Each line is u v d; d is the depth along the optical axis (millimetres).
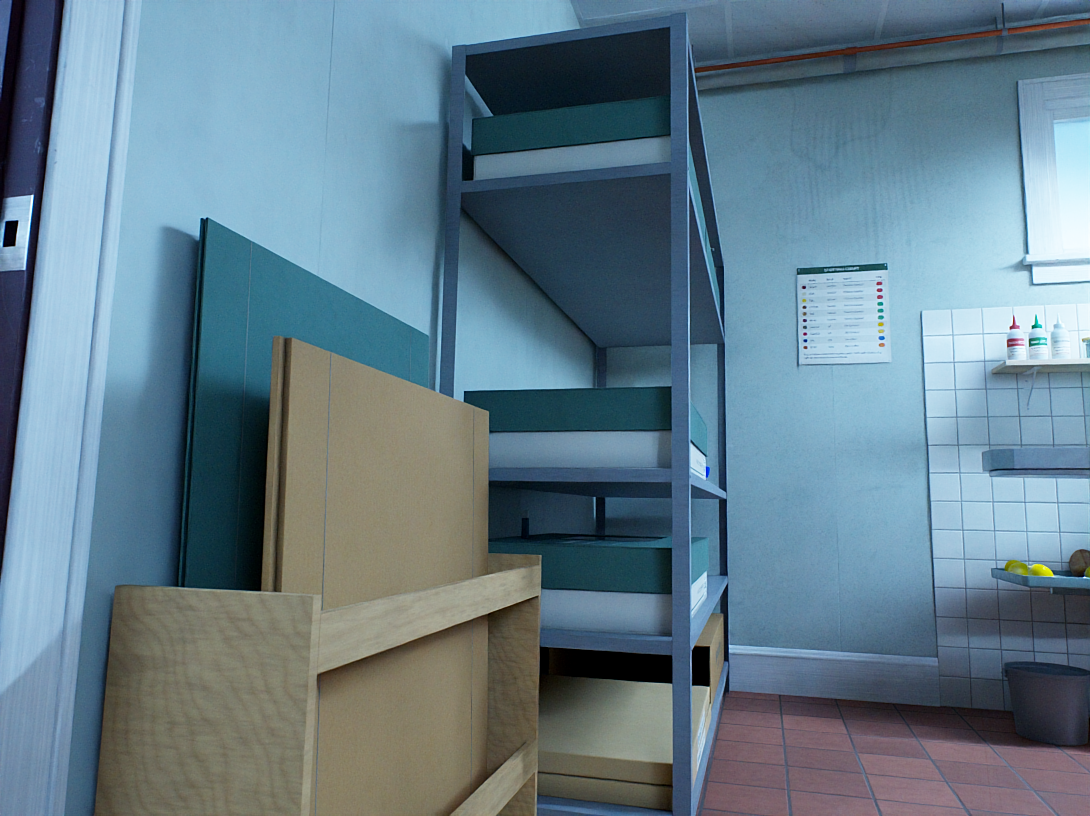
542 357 2717
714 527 3377
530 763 1549
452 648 1399
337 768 1013
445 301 1814
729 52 3568
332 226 1391
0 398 792
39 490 803
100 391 873
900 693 3091
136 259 951
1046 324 3142
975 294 3231
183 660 844
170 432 1001
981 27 3349
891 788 2118
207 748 822
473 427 1549
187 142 1040
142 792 835
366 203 1514
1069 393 3087
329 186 1384
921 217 3327
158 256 986
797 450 3331
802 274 3420
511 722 1607
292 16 1282
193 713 832
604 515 3456
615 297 2718
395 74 1646
